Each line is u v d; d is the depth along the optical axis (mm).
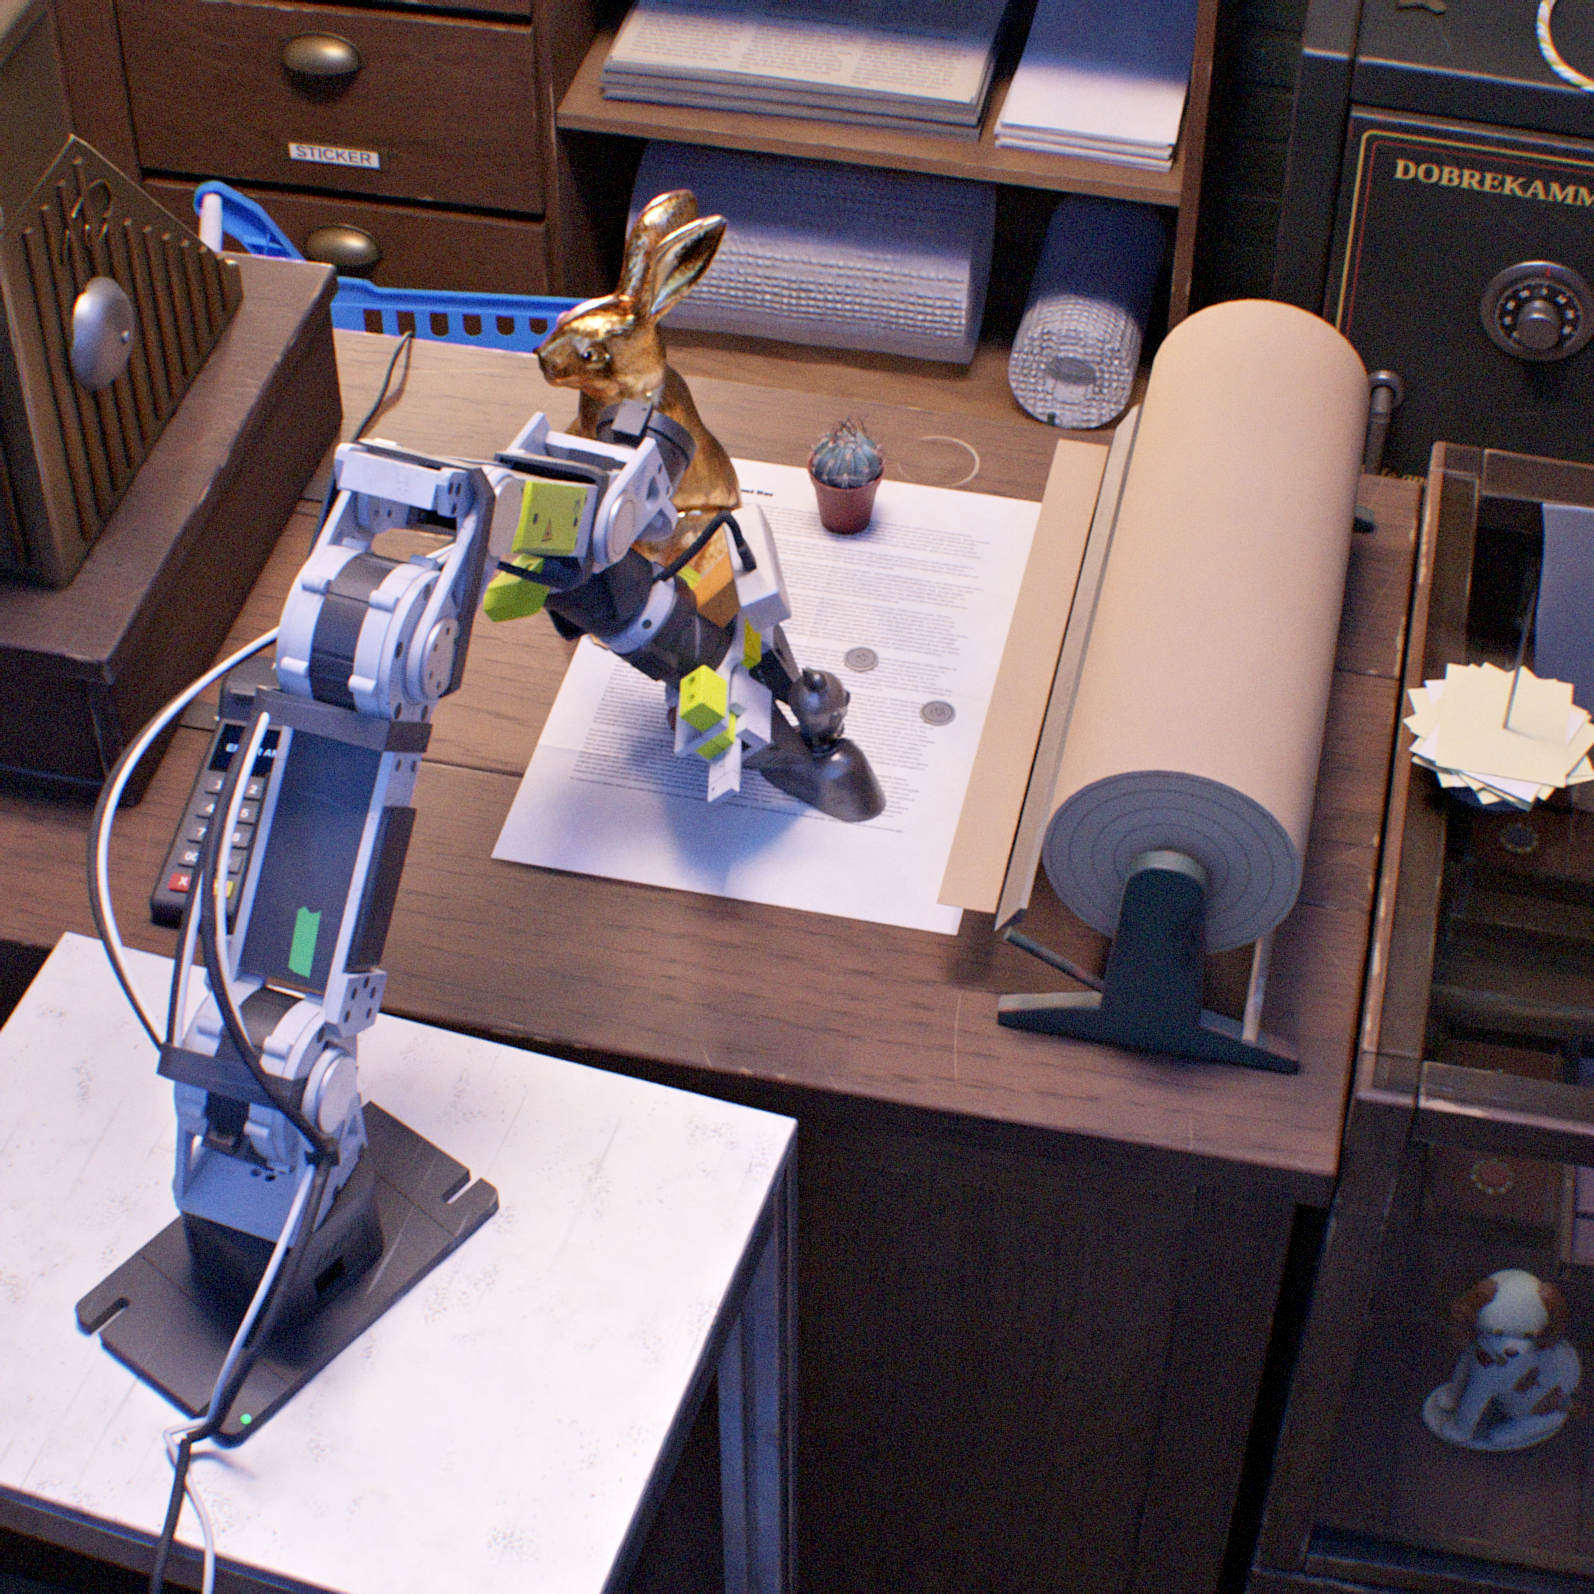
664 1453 1560
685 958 1842
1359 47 2938
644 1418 1564
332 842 1521
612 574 1779
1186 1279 1859
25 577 1882
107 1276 1611
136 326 1910
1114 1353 1943
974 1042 1796
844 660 2028
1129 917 1717
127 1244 1639
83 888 1878
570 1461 1545
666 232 1910
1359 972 1837
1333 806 1938
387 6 3618
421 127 3297
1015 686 1928
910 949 1848
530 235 3370
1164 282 3711
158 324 1946
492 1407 1568
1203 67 3059
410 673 1496
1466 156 2957
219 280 2039
